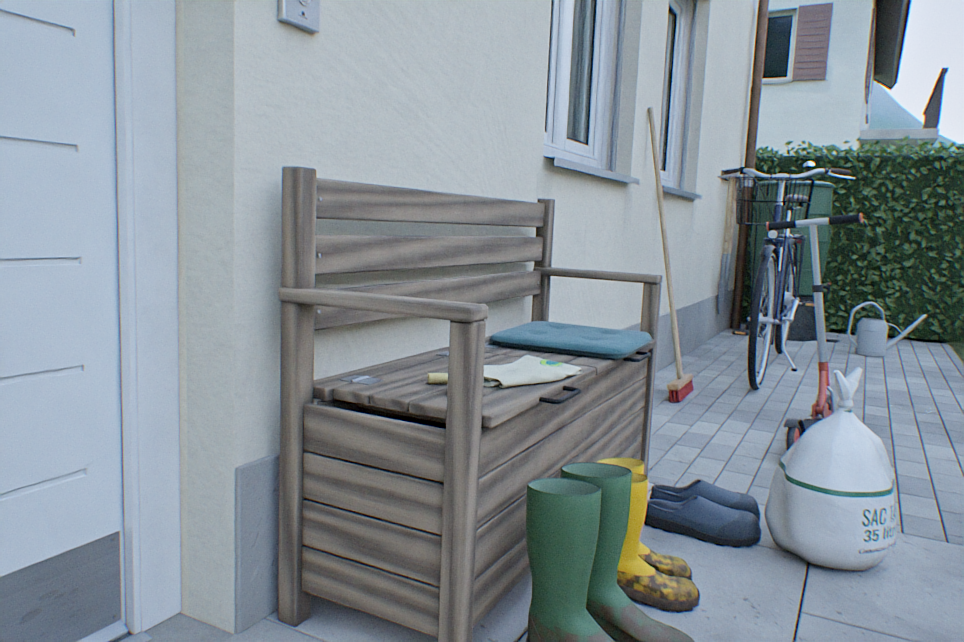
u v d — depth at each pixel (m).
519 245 2.146
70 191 1.178
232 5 1.225
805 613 1.532
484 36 1.984
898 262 5.912
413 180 1.747
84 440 1.241
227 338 1.302
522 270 2.351
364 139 1.566
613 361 1.792
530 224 2.201
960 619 1.529
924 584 1.678
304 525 1.371
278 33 1.317
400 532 1.268
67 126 1.163
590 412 1.749
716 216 5.190
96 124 1.206
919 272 5.851
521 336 1.889
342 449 1.311
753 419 3.113
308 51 1.390
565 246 2.664
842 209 6.064
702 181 4.658
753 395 3.572
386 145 1.638
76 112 1.174
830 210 5.455
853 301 6.031
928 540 1.926
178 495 1.394
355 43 1.509
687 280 4.547
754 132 5.809
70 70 1.159
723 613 1.511
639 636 1.302
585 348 1.799
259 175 1.310
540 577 1.271
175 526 1.394
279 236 1.369
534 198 2.380
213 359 1.323
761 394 3.605
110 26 1.211
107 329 1.259
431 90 1.779
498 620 1.447
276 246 1.364
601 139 3.312
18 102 1.094
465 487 1.182
